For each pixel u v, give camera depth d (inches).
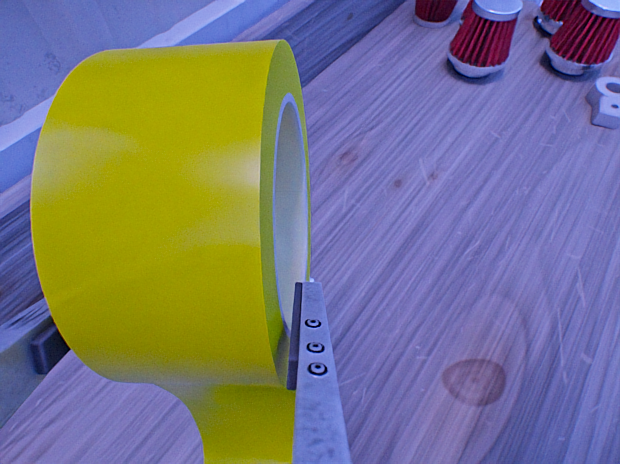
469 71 18.65
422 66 20.18
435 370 11.89
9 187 11.52
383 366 11.95
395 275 13.64
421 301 13.11
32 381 2.93
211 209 2.59
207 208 2.60
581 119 17.94
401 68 20.10
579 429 11.01
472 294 13.24
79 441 10.89
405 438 10.89
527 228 14.69
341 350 12.23
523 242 14.36
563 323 12.68
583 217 14.96
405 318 12.79
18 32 10.46
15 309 12.19
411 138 17.33
